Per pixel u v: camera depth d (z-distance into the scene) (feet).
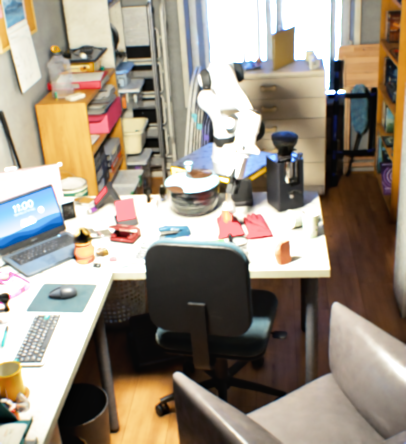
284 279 13.215
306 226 9.374
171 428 9.780
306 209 9.481
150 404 10.265
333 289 12.780
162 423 9.883
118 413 10.134
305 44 16.850
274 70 15.413
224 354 9.029
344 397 7.869
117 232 9.791
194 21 17.258
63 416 9.366
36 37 12.829
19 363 6.816
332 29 17.055
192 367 10.779
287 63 15.849
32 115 12.535
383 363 7.217
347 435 7.169
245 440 6.164
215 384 10.023
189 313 8.522
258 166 11.934
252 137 9.578
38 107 12.517
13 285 8.857
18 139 11.832
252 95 15.522
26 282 8.811
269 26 17.147
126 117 16.550
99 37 14.517
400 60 13.492
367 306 12.205
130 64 15.506
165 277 8.424
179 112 17.464
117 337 11.862
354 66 16.474
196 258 8.196
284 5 16.546
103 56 14.685
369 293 12.578
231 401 10.206
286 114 15.642
